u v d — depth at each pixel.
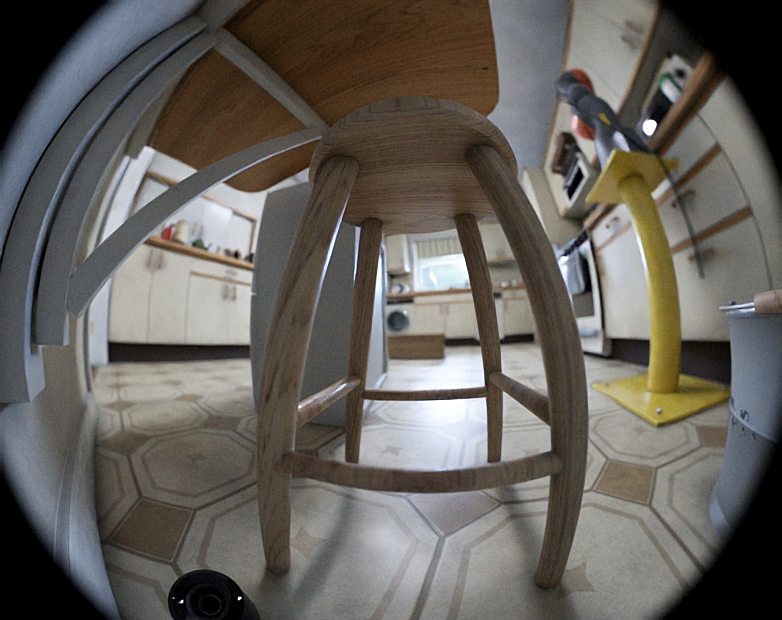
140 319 0.867
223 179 0.190
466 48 0.173
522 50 0.674
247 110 0.280
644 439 0.168
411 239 4.501
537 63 0.745
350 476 0.118
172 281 1.133
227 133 0.325
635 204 0.335
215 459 0.278
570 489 0.080
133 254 0.792
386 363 1.286
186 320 1.252
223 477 0.234
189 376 0.861
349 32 0.153
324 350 0.586
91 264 0.061
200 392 0.658
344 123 0.149
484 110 0.319
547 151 1.587
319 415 0.570
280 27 0.114
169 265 1.099
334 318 0.592
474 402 0.712
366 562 0.127
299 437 0.463
